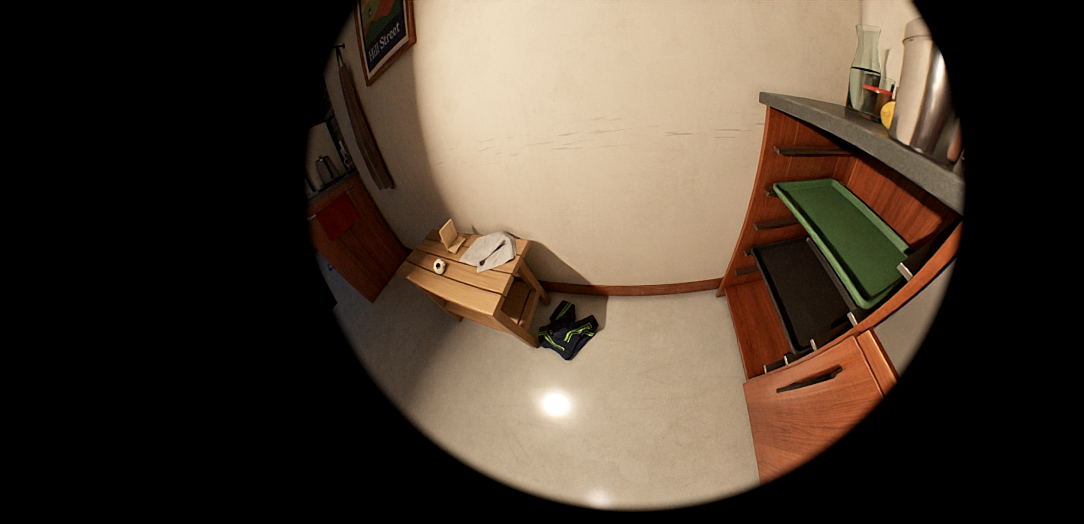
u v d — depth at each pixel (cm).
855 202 38.1
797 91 43.1
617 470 21.7
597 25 38.4
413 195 66.9
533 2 33.9
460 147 54.0
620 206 64.0
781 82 42.5
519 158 56.2
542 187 61.2
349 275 41.4
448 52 37.3
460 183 61.6
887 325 8.6
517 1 33.1
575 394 48.1
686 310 81.8
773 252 61.6
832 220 35.9
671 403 44.4
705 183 59.3
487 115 49.0
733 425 31.7
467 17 32.9
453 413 26.3
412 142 52.0
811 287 44.7
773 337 53.1
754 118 48.6
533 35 38.7
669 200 62.5
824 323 32.8
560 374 55.4
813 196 45.6
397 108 43.7
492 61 41.1
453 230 62.9
